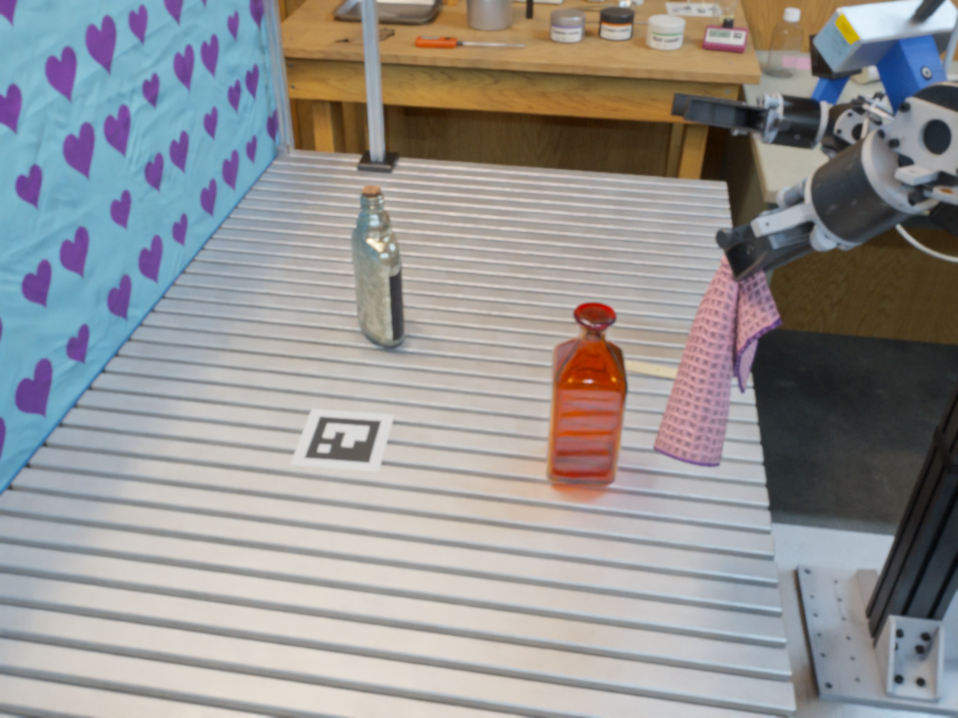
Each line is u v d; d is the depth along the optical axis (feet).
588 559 2.829
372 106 4.898
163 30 3.773
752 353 2.512
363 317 3.696
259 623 2.614
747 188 6.058
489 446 3.230
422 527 2.917
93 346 3.487
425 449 3.215
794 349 8.155
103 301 3.525
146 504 3.011
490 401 3.433
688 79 5.279
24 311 3.044
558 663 2.515
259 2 4.727
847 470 6.897
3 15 2.794
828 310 8.223
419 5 6.248
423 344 3.727
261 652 2.536
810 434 7.227
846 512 6.545
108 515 2.948
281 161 5.143
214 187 4.414
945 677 3.623
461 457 3.183
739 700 2.429
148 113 3.720
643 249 4.371
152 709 2.392
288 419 3.340
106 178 3.458
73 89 3.191
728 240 1.824
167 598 2.683
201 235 4.325
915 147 1.651
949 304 8.012
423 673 2.486
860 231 1.841
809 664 3.704
